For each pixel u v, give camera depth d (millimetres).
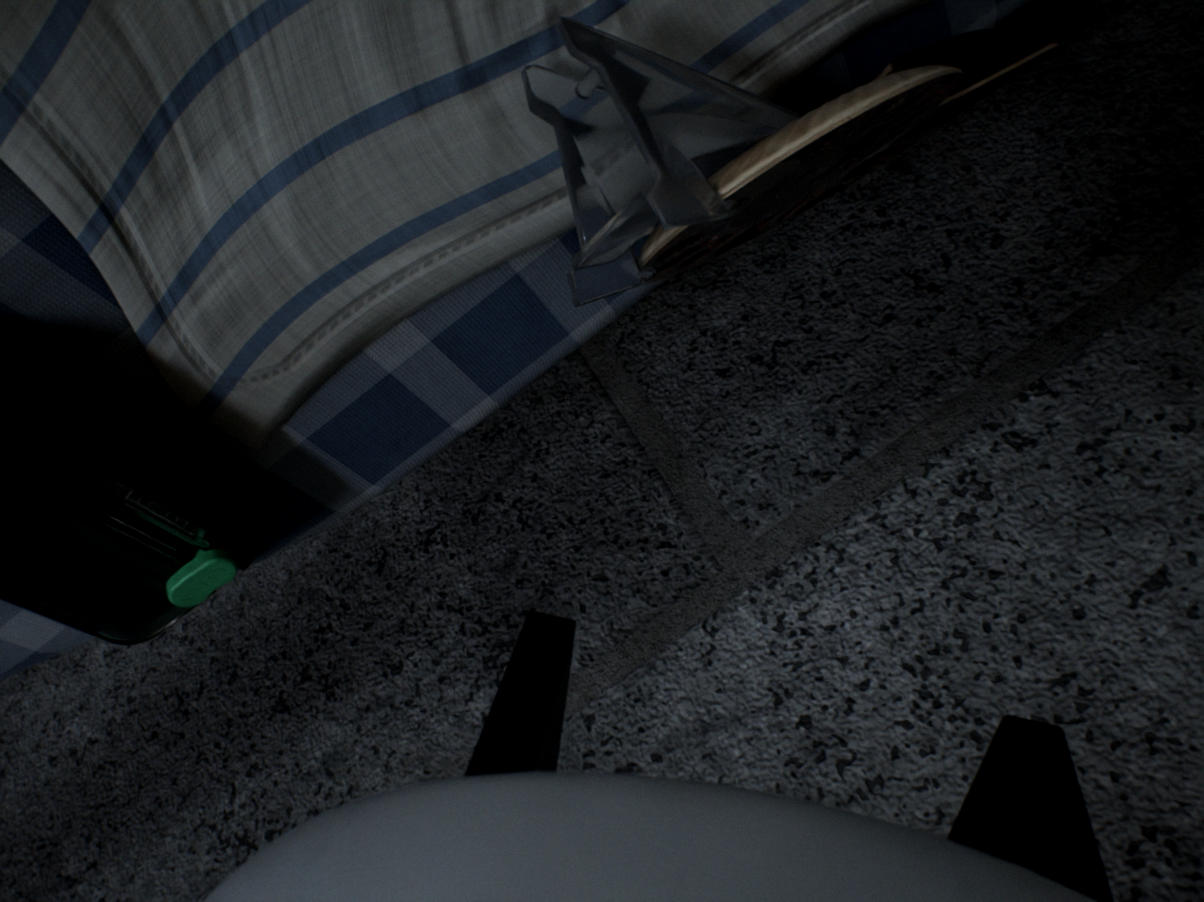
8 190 206
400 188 241
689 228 220
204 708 473
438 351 283
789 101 274
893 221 418
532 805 52
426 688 418
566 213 267
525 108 241
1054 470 340
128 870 449
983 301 382
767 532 380
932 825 307
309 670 453
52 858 474
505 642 411
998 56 253
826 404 393
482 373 296
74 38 188
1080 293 365
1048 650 315
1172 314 346
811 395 398
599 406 445
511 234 264
